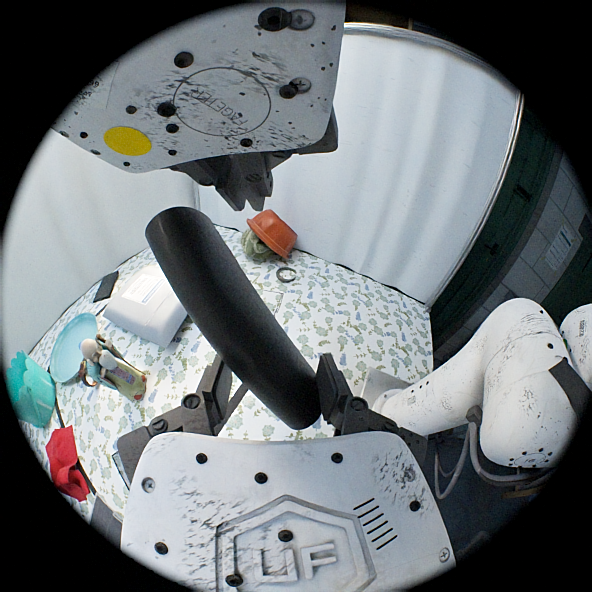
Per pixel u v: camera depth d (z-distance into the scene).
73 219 0.220
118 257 0.477
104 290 0.371
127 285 0.359
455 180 0.287
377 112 0.267
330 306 0.487
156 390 0.253
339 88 0.245
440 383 0.161
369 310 0.498
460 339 1.043
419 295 0.561
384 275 0.582
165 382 0.271
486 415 0.066
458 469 0.072
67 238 0.224
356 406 0.081
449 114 0.171
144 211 0.503
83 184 0.197
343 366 0.364
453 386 0.139
